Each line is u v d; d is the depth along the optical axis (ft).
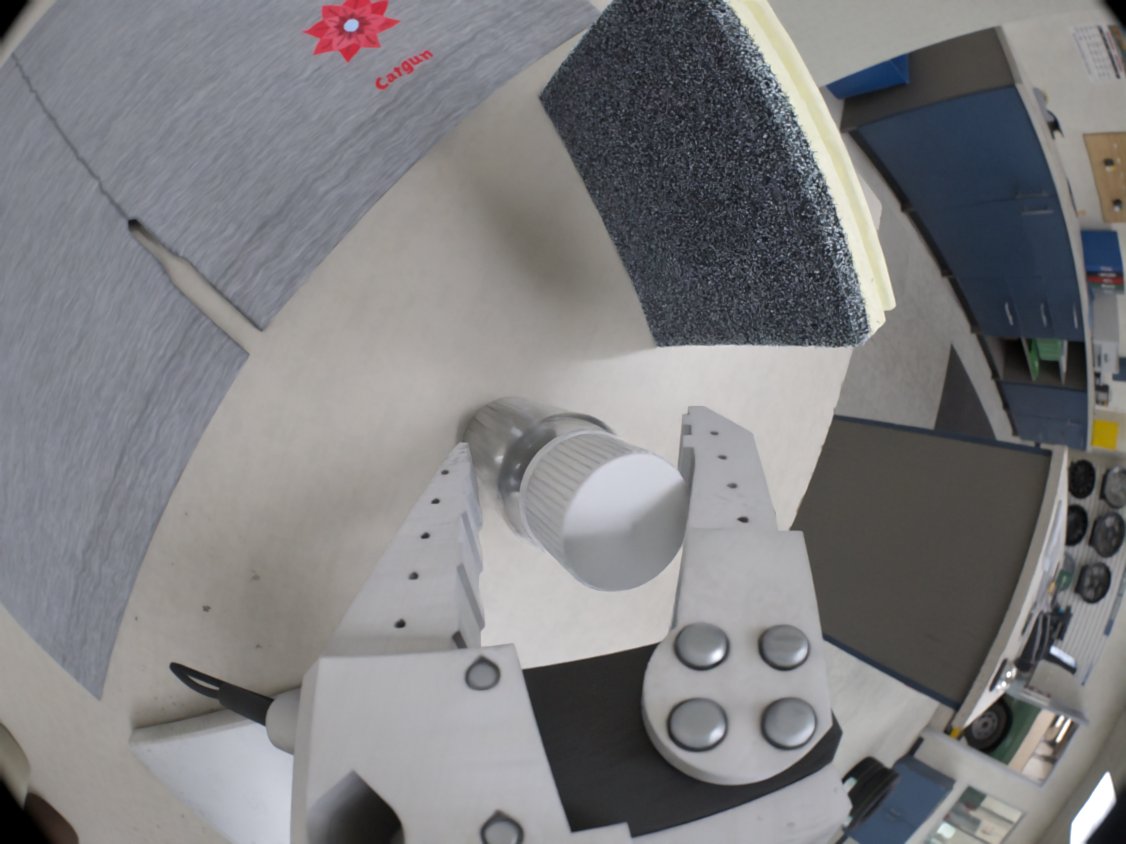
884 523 3.208
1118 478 6.939
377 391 0.469
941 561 2.592
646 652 0.178
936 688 2.118
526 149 0.498
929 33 0.836
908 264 5.668
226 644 0.414
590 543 0.272
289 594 0.446
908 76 3.742
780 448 0.699
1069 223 3.006
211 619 0.406
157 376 0.356
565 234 0.528
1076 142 2.699
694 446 0.322
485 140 0.478
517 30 0.451
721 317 0.455
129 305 0.330
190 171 0.338
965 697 1.869
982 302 5.902
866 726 7.492
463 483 0.309
